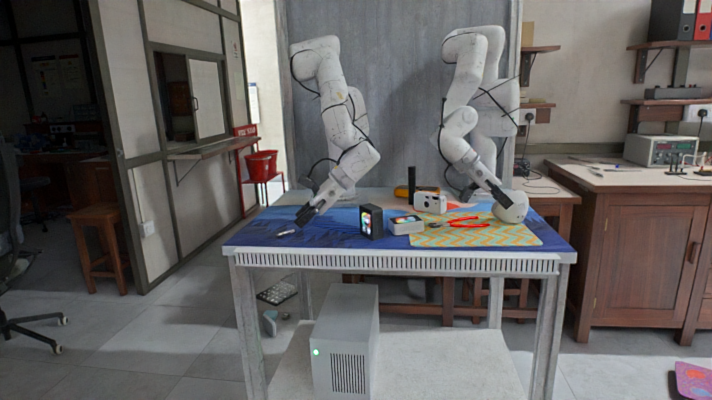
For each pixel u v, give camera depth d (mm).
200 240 3398
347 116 1048
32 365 1938
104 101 2287
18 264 1981
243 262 1072
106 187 2870
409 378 1445
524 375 1747
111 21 2350
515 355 1883
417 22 1496
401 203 1437
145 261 2673
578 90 2271
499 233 1095
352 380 1301
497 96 1321
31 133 4727
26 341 2143
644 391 1607
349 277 2097
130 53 2522
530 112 2083
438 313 2086
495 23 1455
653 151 1966
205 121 3465
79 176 4244
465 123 1103
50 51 4593
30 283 2863
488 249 996
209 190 3558
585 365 1785
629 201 1734
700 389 1531
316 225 1226
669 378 1668
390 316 2269
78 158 4182
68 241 3736
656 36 2030
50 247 3593
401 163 1650
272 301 2454
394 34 1521
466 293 2378
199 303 2501
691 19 1833
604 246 1801
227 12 3848
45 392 1748
